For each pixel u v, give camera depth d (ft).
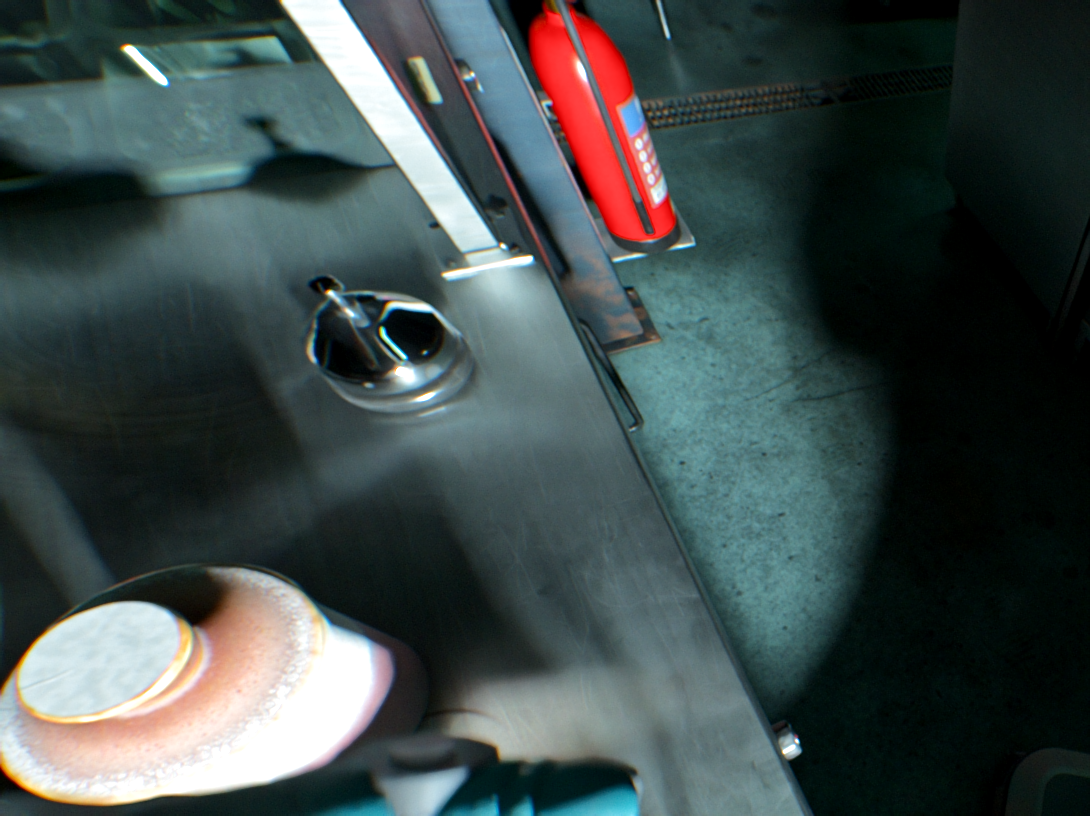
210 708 0.828
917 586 4.609
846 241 5.948
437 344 1.329
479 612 1.222
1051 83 4.405
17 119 1.564
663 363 4.982
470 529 1.284
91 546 1.140
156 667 0.785
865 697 4.199
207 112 1.714
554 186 3.825
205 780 0.832
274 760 0.898
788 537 4.571
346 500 1.260
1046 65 4.373
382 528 1.251
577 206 3.986
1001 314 5.947
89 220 1.403
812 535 4.615
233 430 1.274
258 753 0.858
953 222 6.359
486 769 0.200
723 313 5.306
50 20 1.594
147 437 1.236
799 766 3.939
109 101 1.529
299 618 0.903
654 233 4.300
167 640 0.799
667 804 1.148
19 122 1.561
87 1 1.644
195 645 0.823
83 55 1.585
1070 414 5.595
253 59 1.729
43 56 1.545
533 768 0.206
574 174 5.628
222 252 1.434
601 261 4.358
